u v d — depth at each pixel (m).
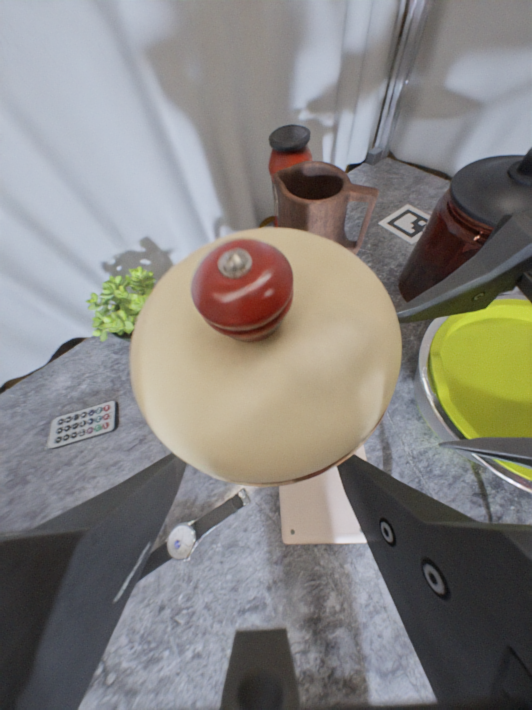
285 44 0.358
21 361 0.438
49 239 0.354
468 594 0.051
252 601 0.275
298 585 0.276
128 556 0.073
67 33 0.241
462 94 0.465
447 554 0.055
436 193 0.538
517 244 0.122
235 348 0.085
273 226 0.562
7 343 0.406
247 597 0.277
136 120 0.313
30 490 0.365
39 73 0.258
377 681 0.237
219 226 0.509
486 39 0.405
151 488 0.084
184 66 0.307
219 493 0.329
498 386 0.248
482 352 0.265
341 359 0.081
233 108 0.368
